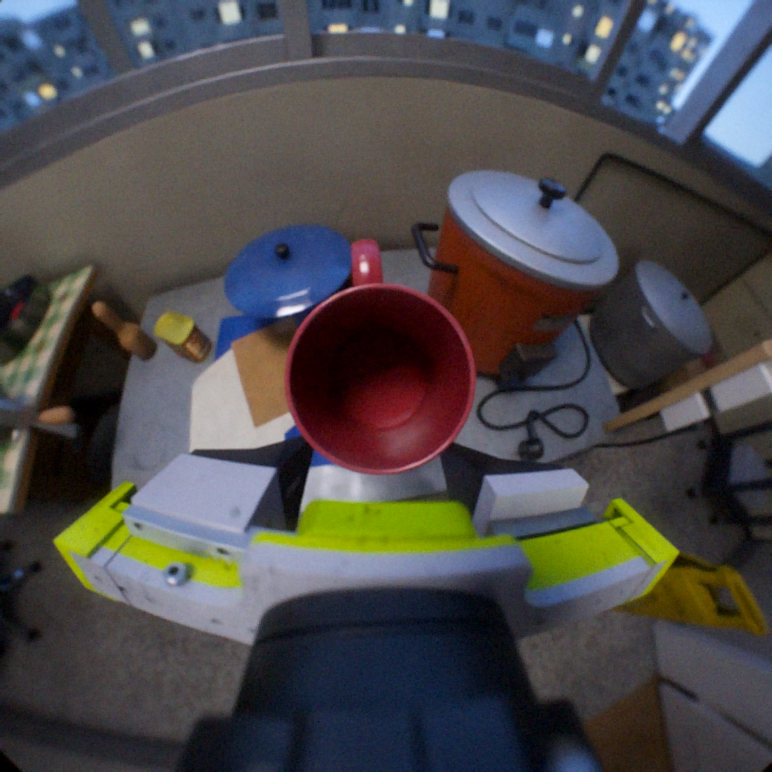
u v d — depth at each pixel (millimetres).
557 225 263
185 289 554
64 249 339
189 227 442
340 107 316
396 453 134
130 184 306
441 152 418
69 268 381
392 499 398
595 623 717
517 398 477
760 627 231
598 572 51
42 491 273
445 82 291
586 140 373
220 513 56
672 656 539
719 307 980
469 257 297
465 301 351
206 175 358
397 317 163
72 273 395
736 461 776
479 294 323
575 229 266
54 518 718
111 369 784
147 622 626
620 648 649
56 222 286
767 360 166
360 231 575
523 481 80
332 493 396
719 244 637
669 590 439
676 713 427
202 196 392
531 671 647
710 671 391
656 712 483
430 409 170
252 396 449
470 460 103
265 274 386
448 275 354
